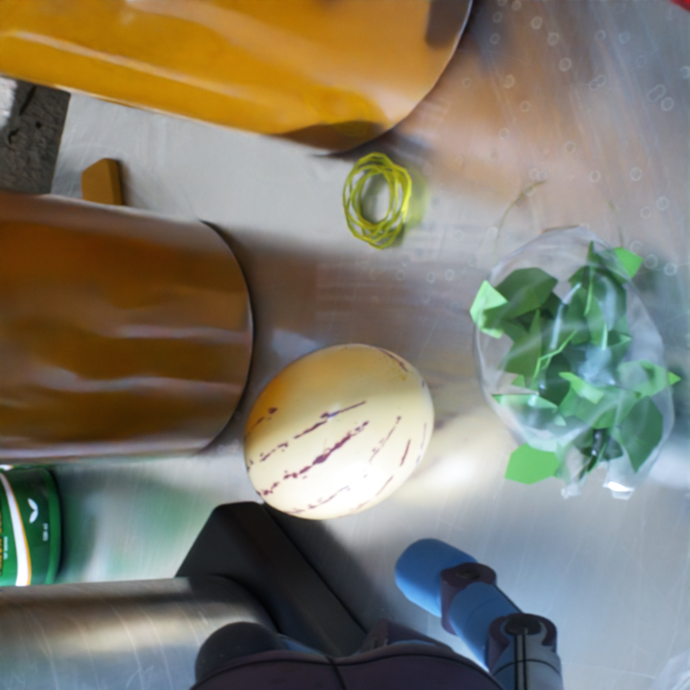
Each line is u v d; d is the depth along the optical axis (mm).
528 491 398
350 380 387
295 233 491
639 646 363
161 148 567
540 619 244
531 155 402
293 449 390
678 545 354
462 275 423
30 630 337
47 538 612
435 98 435
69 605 368
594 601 376
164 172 564
